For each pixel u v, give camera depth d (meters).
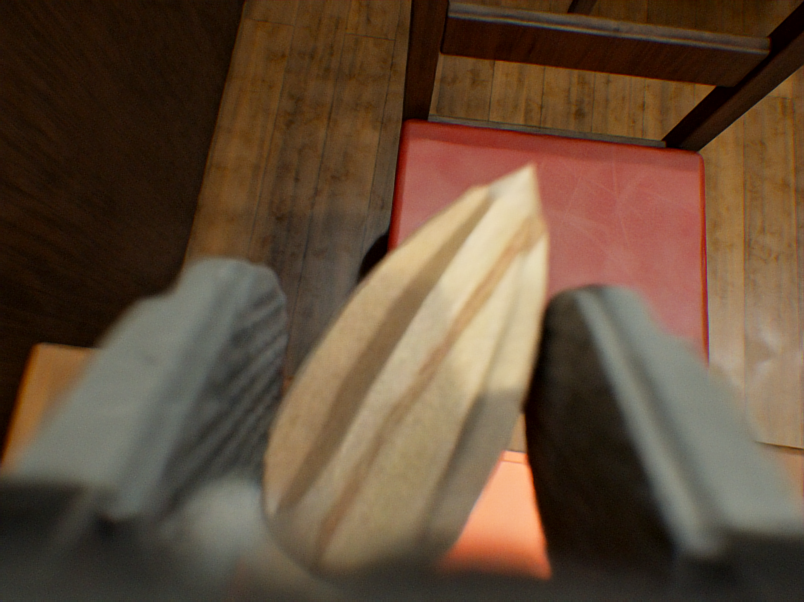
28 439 0.310
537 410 0.092
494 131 0.671
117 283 0.857
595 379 0.065
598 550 0.062
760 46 0.524
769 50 0.524
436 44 0.549
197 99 1.062
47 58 0.626
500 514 0.310
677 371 0.062
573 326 0.077
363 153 1.178
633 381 0.061
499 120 1.208
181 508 0.054
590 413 0.067
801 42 0.496
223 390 0.064
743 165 1.209
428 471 0.078
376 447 0.079
